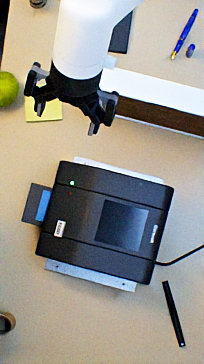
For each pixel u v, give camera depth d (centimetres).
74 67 110.8
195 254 165.1
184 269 164.8
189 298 164.0
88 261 151.0
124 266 150.6
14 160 169.2
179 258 163.9
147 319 163.8
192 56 170.4
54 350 163.8
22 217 160.5
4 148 169.6
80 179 154.6
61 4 104.6
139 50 171.0
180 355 162.5
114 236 151.3
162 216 151.8
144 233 151.2
